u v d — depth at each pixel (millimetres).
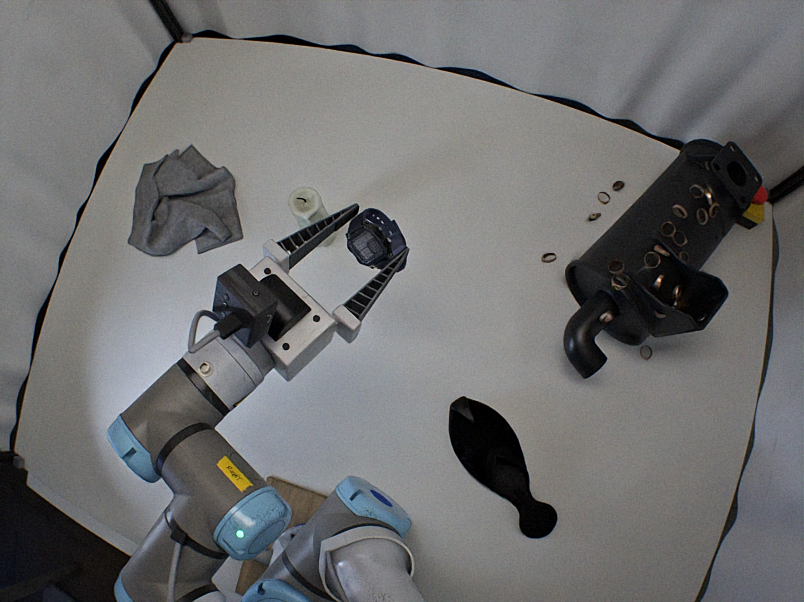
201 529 294
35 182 615
